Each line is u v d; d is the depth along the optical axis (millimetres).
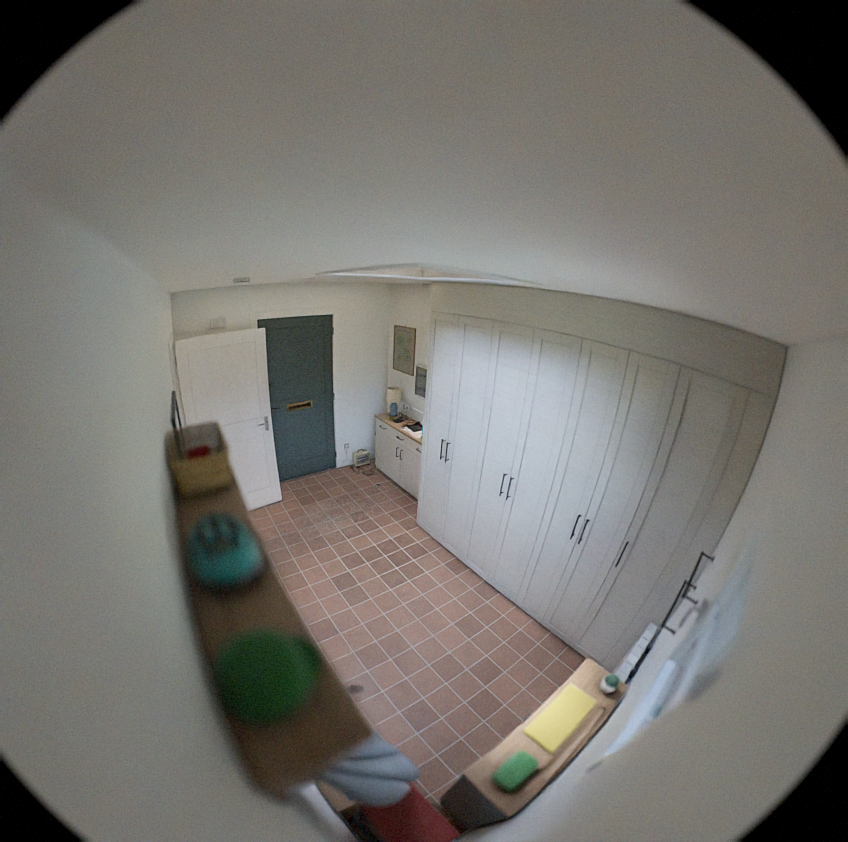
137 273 645
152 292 1028
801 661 130
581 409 1968
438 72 91
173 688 257
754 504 803
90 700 101
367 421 4886
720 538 1319
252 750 341
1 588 68
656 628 1615
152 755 128
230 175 203
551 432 2186
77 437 223
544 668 2130
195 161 159
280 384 3947
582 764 707
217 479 955
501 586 2859
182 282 1507
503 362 2394
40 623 90
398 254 877
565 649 2272
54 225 143
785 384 832
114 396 391
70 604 133
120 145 100
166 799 100
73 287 215
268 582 677
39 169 73
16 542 94
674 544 1565
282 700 398
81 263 230
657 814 150
